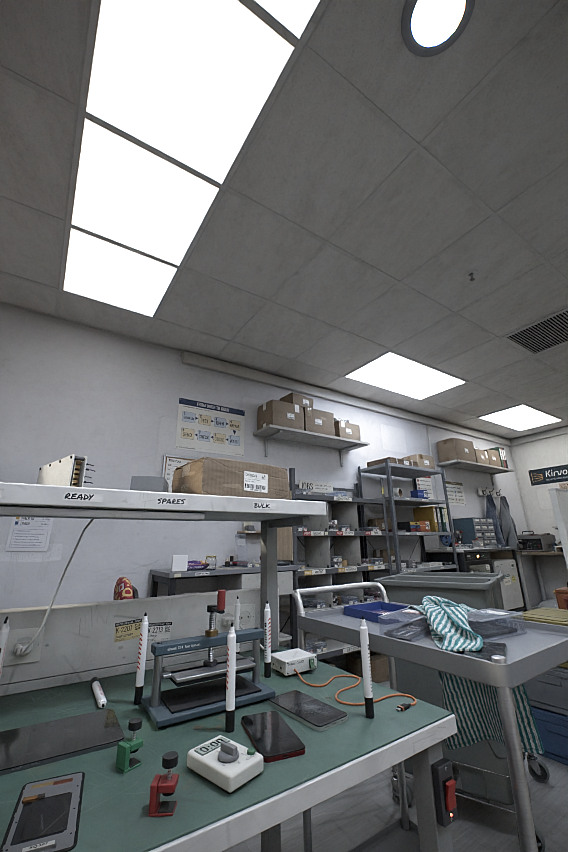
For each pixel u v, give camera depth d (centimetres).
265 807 41.5
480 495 492.0
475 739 103.6
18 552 206.0
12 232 183.7
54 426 234.7
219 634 73.1
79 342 258.1
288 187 164.1
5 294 229.1
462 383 371.9
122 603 87.9
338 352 309.1
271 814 41.7
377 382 366.8
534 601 500.8
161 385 283.8
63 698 70.9
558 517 186.3
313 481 336.7
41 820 38.3
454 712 106.9
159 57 117.5
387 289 232.6
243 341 289.5
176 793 43.1
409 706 64.4
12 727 59.2
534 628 95.7
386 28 112.1
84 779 45.8
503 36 113.9
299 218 180.2
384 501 332.0
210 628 72.2
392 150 148.9
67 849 34.5
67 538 221.8
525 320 267.7
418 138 144.4
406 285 228.7
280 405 309.3
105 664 82.5
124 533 240.3
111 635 84.8
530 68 122.1
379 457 402.6
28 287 223.5
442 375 353.7
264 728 57.0
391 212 177.6
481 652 75.9
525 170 157.4
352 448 368.7
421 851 57.1
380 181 162.0
